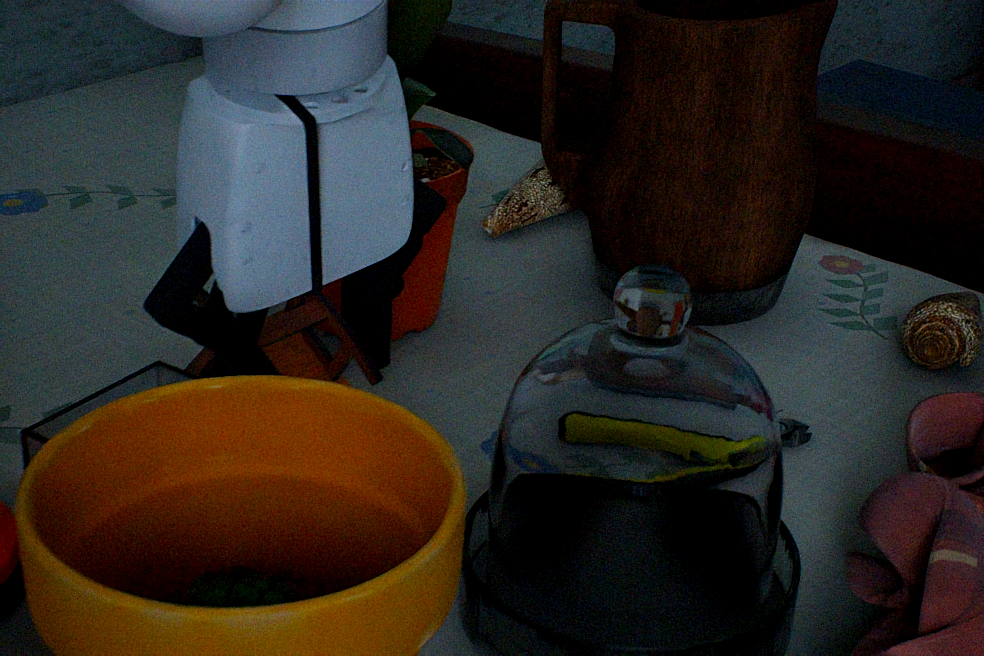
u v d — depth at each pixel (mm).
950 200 1055
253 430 594
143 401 573
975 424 748
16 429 801
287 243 702
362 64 658
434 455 555
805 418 844
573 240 1035
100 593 472
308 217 701
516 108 1273
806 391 871
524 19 1804
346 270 739
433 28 838
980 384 889
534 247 1023
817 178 1115
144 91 1247
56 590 484
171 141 1151
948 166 1049
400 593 490
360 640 486
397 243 752
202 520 595
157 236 1011
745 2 941
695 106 873
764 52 864
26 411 817
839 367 895
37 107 1206
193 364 797
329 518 596
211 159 673
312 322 794
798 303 969
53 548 538
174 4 527
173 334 897
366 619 484
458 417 830
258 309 717
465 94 1303
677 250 902
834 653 673
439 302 919
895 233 1089
